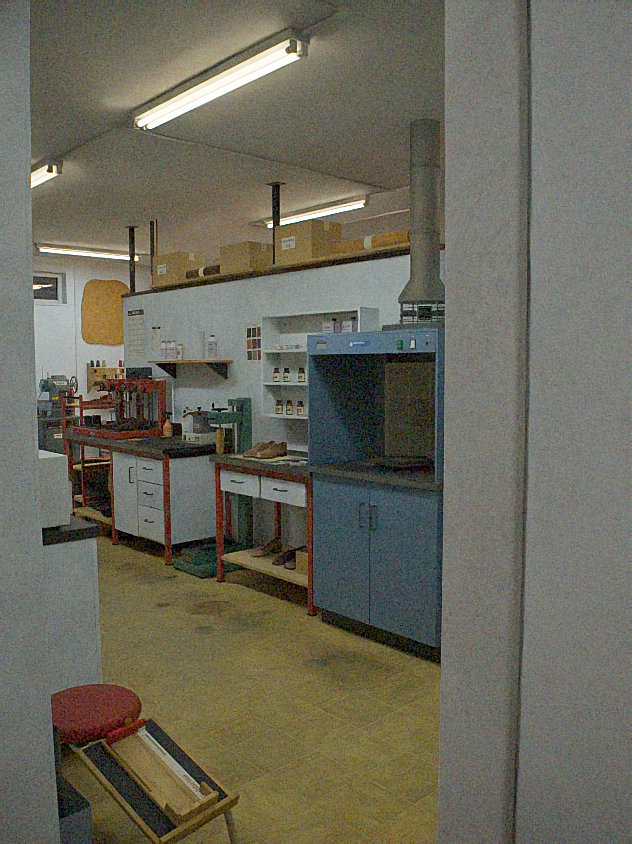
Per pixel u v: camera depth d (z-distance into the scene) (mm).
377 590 3706
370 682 3307
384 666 3484
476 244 406
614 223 359
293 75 3186
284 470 4245
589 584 381
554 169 381
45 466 2493
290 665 3504
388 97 3461
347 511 3832
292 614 4234
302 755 2676
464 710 431
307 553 4369
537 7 380
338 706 3071
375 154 4424
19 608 1235
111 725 2096
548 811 405
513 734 414
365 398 4273
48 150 4246
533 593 406
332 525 3923
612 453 367
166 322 6229
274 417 5232
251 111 3647
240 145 4223
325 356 4033
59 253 8173
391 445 4225
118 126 3788
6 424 1204
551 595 398
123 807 1886
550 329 389
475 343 411
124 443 5589
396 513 3580
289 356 5059
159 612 4268
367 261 4479
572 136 372
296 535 5132
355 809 2336
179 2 2508
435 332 3311
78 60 2981
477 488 416
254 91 3374
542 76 382
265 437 5322
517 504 401
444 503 434
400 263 4286
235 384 5553
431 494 3412
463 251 413
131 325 6676
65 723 2086
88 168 4663
